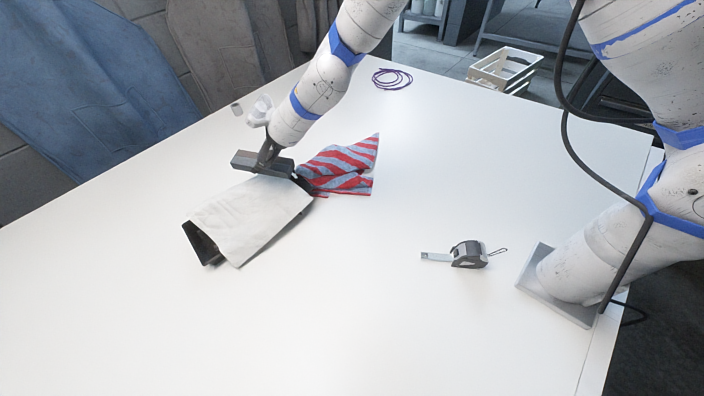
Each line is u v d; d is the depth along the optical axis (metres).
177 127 1.090
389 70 1.074
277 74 1.321
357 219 0.630
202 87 1.079
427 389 0.414
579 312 0.449
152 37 0.902
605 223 0.348
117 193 0.759
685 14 0.202
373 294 0.515
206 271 0.577
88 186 0.789
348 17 0.326
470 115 0.848
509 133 0.777
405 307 0.494
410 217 0.620
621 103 1.005
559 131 0.764
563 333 0.446
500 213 0.606
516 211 0.606
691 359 0.979
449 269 0.533
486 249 0.554
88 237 0.665
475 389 0.409
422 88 0.976
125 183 0.783
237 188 0.664
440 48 2.804
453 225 0.597
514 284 0.501
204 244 0.621
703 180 0.242
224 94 1.169
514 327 0.458
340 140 0.824
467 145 0.760
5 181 0.812
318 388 0.427
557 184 0.645
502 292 0.496
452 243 0.569
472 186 0.663
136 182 0.782
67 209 0.735
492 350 0.439
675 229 0.279
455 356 0.439
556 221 0.581
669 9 0.204
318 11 1.272
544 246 0.529
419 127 0.831
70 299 0.563
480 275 0.520
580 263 0.393
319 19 1.297
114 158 0.979
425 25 3.243
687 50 0.217
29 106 0.758
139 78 0.916
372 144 0.771
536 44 2.217
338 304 0.508
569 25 0.244
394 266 0.547
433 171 0.707
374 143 0.780
